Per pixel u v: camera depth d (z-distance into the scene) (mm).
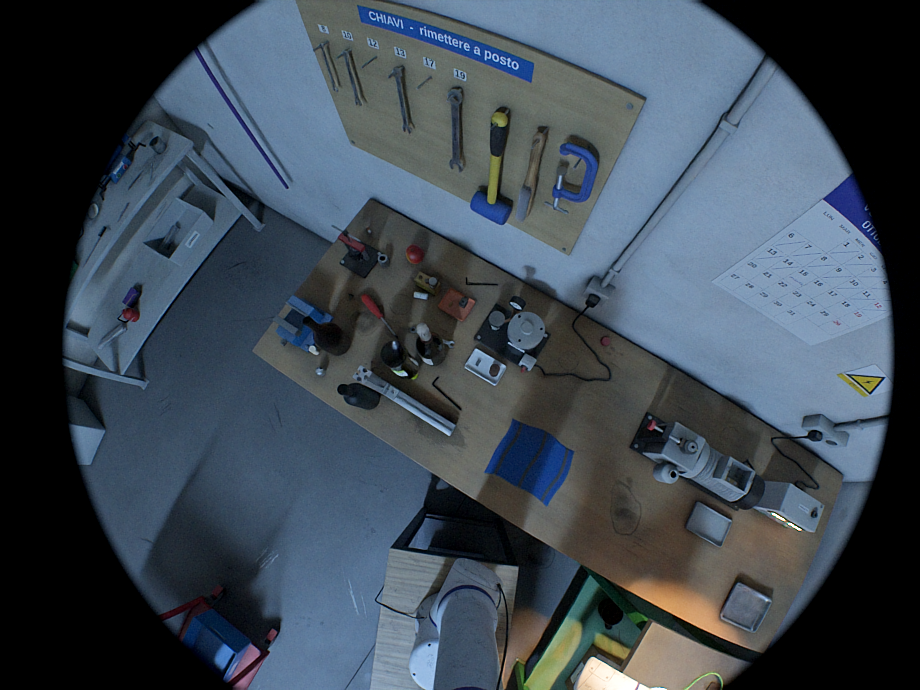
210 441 2047
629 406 1231
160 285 2056
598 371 1259
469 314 1305
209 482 1988
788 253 619
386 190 1310
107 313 2010
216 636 1477
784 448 1196
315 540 1927
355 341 1277
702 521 1135
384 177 1232
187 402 2101
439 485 2011
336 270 1343
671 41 434
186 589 1827
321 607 1839
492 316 1199
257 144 1387
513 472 1175
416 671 866
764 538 1120
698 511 1143
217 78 1159
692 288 874
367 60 753
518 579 1893
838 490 1154
